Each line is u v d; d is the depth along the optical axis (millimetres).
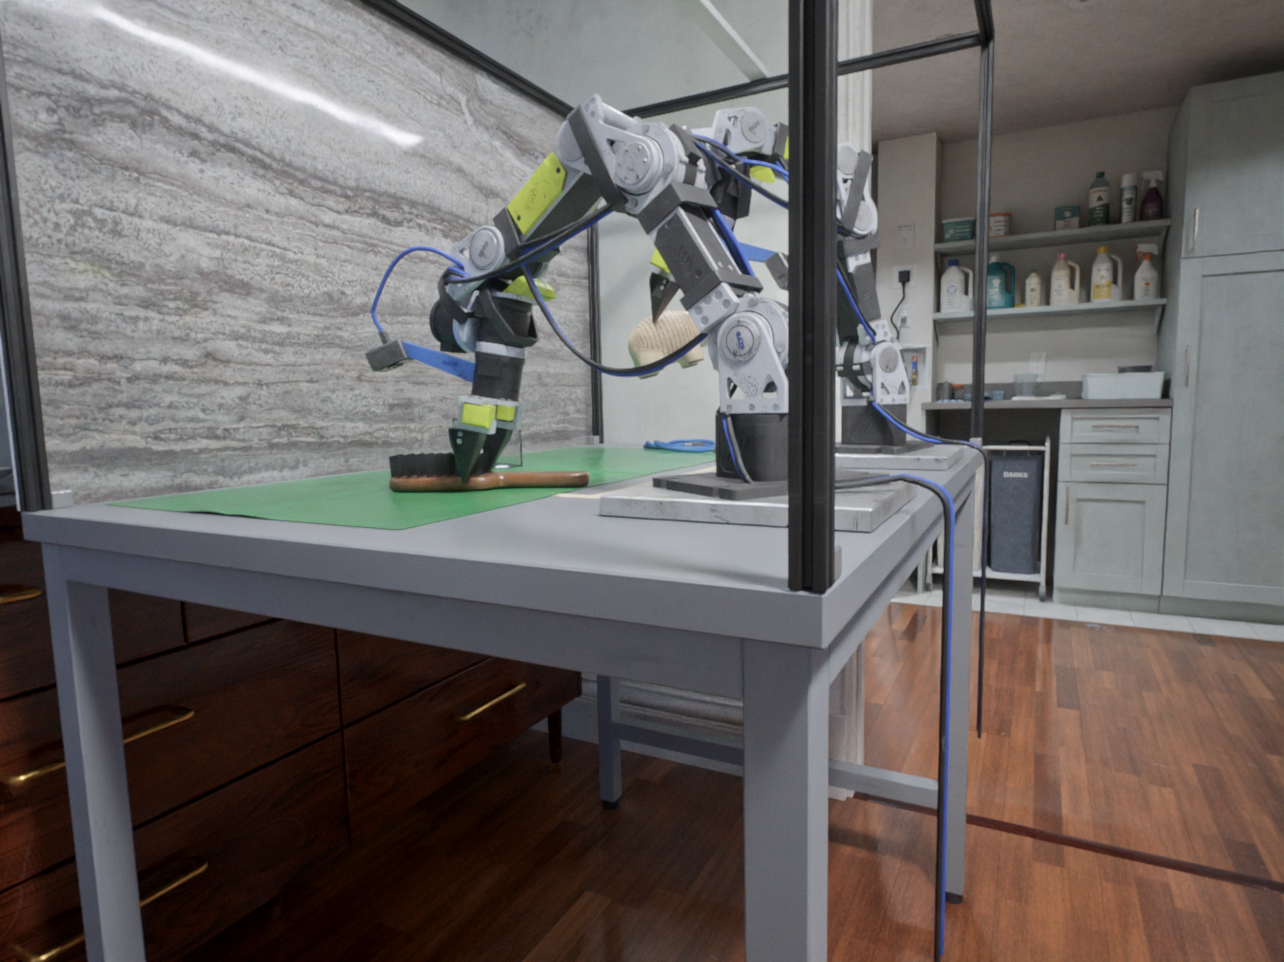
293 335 1028
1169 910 1395
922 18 2593
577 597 450
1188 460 3084
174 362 889
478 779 1933
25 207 755
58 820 905
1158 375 3149
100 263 816
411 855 1614
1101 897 1434
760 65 1413
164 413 881
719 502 593
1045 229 3731
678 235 680
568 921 1399
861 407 1077
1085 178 3631
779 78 1439
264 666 1142
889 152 3821
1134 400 3131
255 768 1135
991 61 1271
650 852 1606
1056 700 2350
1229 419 3013
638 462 1181
